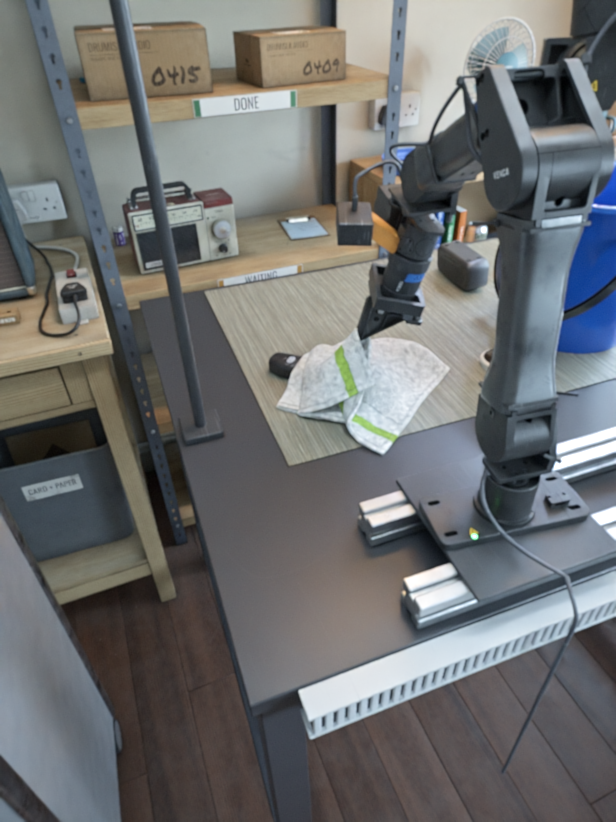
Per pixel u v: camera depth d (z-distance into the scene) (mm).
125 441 1276
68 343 1085
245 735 1368
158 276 1360
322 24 1456
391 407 882
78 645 1136
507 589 589
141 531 1457
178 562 1767
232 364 1017
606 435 783
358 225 724
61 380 1134
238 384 967
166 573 1589
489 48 1476
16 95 1317
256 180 1640
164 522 1896
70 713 987
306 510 740
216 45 1411
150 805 1261
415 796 1262
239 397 938
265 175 1641
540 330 534
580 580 649
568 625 633
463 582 603
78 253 1429
